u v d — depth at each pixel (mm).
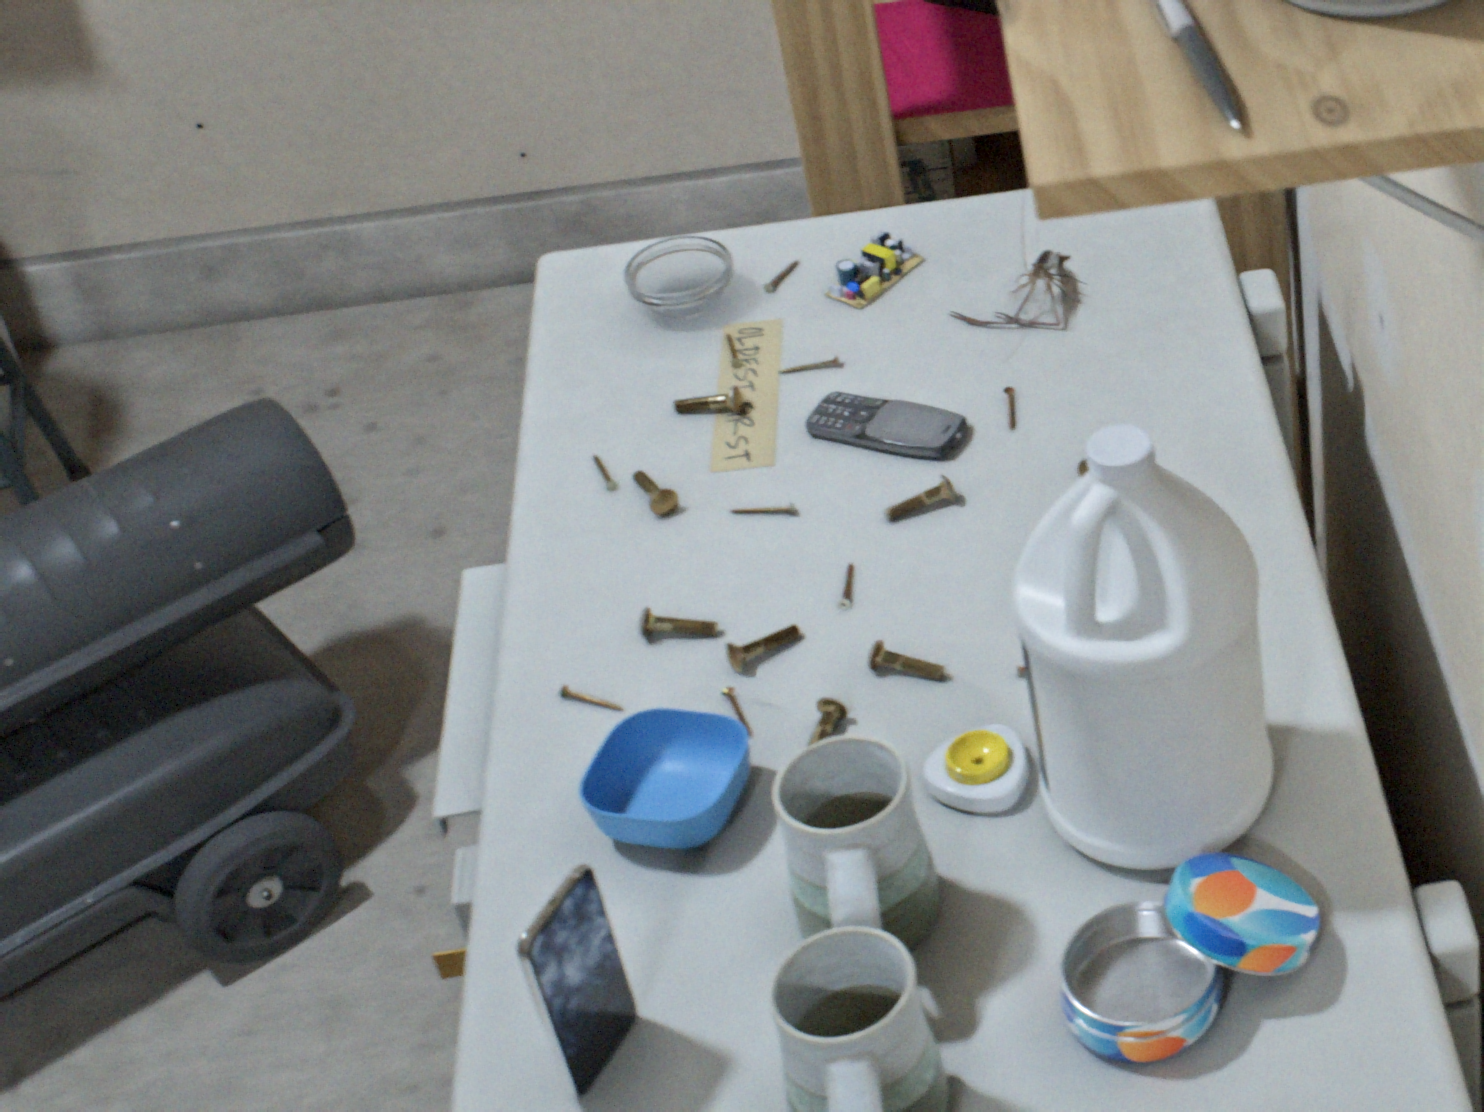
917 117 2444
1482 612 1823
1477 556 1810
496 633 1874
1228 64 1101
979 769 1708
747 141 3776
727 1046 1551
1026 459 2001
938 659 1821
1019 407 2055
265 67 3540
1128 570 1552
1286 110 1069
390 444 3495
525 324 3716
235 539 2698
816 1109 1439
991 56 2534
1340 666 1813
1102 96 1081
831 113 2358
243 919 2736
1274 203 2527
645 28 3633
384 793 2971
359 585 3264
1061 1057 1541
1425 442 1965
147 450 2728
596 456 2006
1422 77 1090
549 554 1919
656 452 2015
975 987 1585
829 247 2242
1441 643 2032
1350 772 1727
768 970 1598
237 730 2705
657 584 1890
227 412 2781
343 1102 2624
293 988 2743
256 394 3590
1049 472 1988
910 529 1936
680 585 1889
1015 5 1145
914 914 1591
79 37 3456
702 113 3732
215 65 3522
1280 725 1764
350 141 3634
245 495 2707
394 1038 2688
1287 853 1670
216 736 2692
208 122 3569
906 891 1578
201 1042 2688
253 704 2744
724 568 1903
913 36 2568
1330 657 1818
